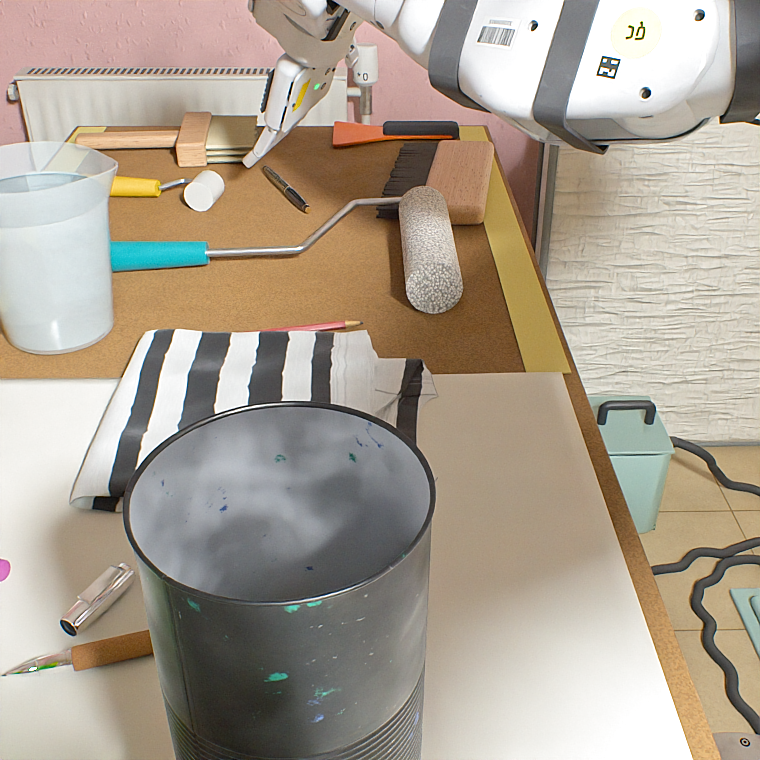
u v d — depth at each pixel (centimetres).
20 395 69.4
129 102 167.2
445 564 54.8
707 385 188.0
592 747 44.5
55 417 67.1
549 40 56.7
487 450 64.2
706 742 44.9
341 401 67.7
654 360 184.7
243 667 27.4
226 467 34.6
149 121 169.1
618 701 46.8
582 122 66.9
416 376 71.6
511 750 44.4
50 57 170.8
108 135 112.9
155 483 31.7
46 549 55.6
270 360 71.8
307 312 80.7
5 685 47.3
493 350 75.5
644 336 182.0
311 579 39.0
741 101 56.0
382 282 85.6
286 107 89.4
